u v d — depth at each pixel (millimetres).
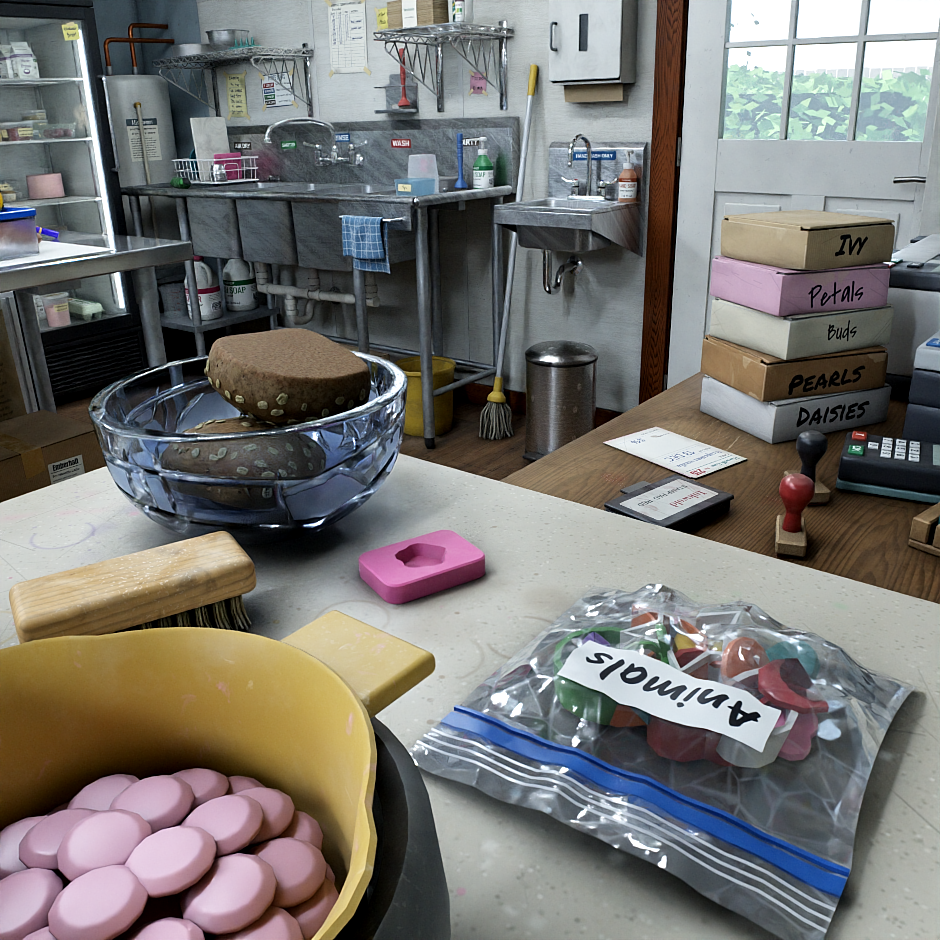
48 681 252
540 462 980
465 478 633
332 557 524
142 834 220
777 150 2571
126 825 221
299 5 3549
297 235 3234
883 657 412
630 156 2837
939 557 748
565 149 2978
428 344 3002
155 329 1881
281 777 262
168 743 267
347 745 228
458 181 3092
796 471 893
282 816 238
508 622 452
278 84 3768
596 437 1051
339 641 266
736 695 340
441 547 507
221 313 3971
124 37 4209
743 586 479
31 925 198
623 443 1024
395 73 3356
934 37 2225
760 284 992
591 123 2914
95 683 256
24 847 221
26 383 2556
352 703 224
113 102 3866
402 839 207
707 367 1108
